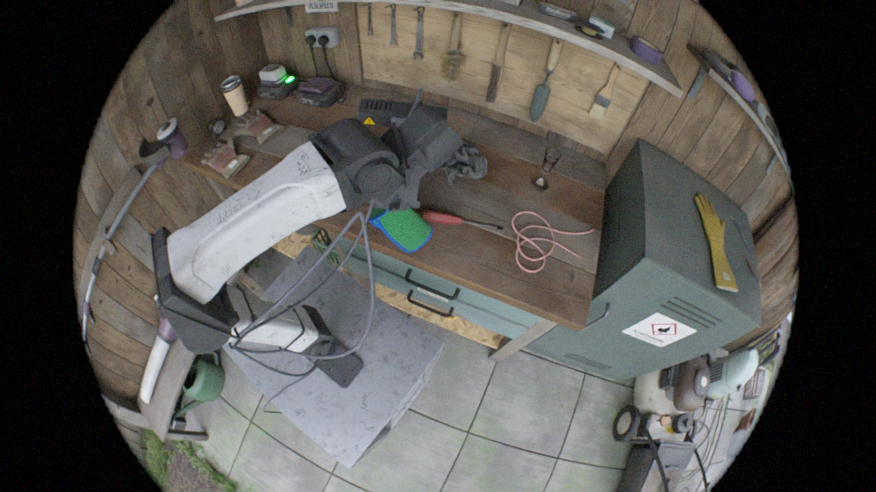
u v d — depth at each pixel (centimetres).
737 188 67.6
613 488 107.8
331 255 146.1
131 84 44.9
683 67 51.9
